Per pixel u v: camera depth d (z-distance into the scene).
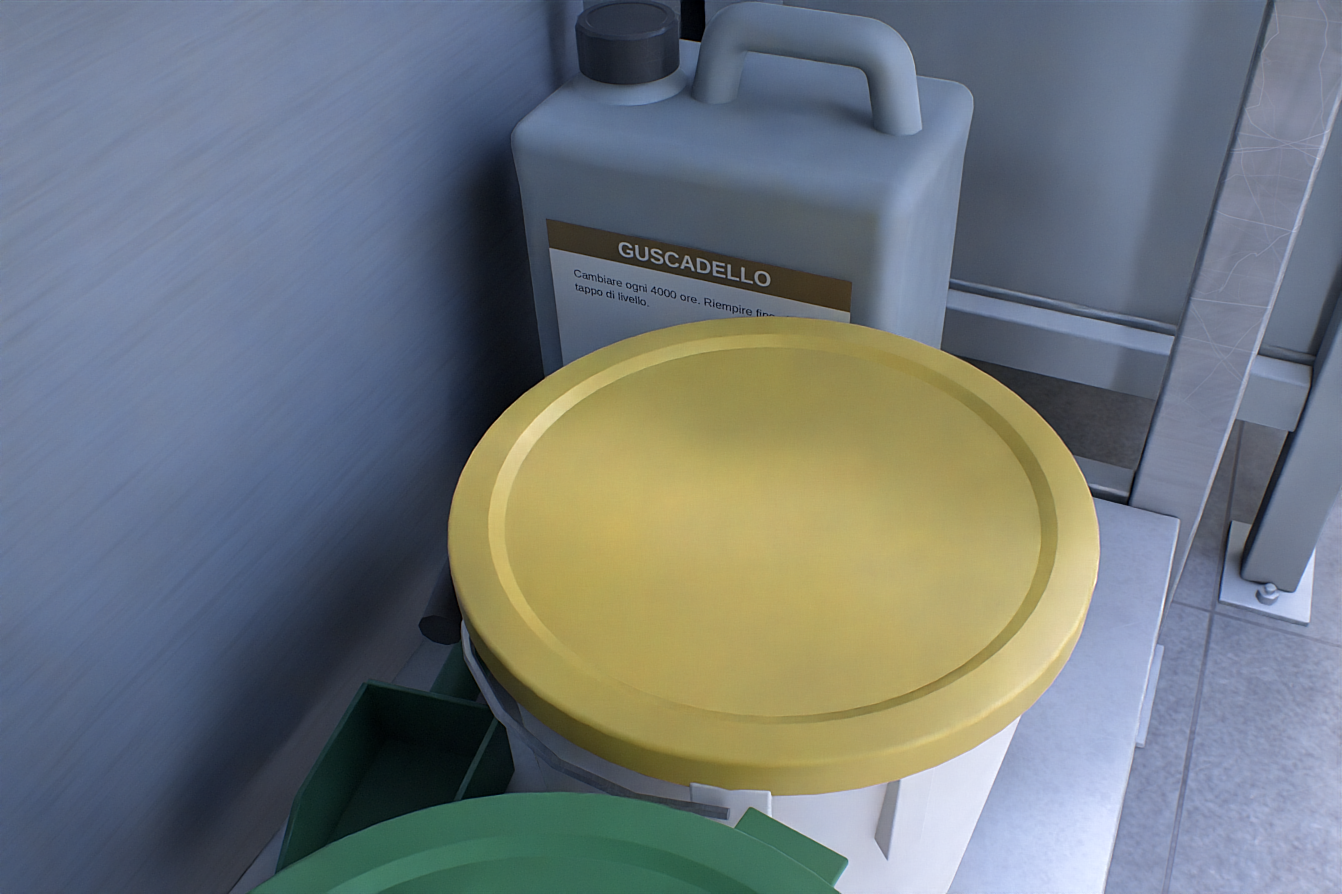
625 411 0.460
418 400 0.642
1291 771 0.768
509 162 0.665
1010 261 0.845
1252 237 0.568
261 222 0.496
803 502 0.421
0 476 0.408
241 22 0.456
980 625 0.378
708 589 0.391
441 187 0.611
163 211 0.445
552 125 0.526
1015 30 0.742
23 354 0.404
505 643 0.372
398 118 0.563
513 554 0.404
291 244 0.517
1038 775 0.561
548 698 0.357
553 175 0.532
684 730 0.346
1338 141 0.706
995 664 0.362
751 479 0.430
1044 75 0.753
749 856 0.316
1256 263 0.575
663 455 0.440
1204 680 0.824
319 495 0.582
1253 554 0.867
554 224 0.548
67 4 0.384
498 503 0.421
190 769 0.542
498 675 0.377
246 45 0.462
